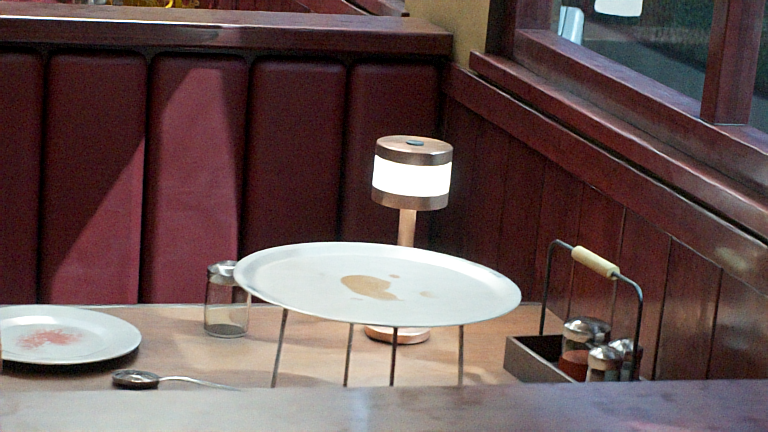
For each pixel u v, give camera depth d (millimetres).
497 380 2632
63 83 3178
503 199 3130
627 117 2788
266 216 3315
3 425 1463
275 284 2354
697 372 2518
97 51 3201
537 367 2593
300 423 1520
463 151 3292
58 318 2679
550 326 2881
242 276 2350
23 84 3159
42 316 2679
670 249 2595
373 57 3351
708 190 2479
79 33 3156
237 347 2669
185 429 1487
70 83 3181
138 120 3226
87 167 3212
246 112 3297
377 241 3381
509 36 3195
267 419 1522
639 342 2674
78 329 2656
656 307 2627
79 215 3222
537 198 3001
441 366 2667
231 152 3279
